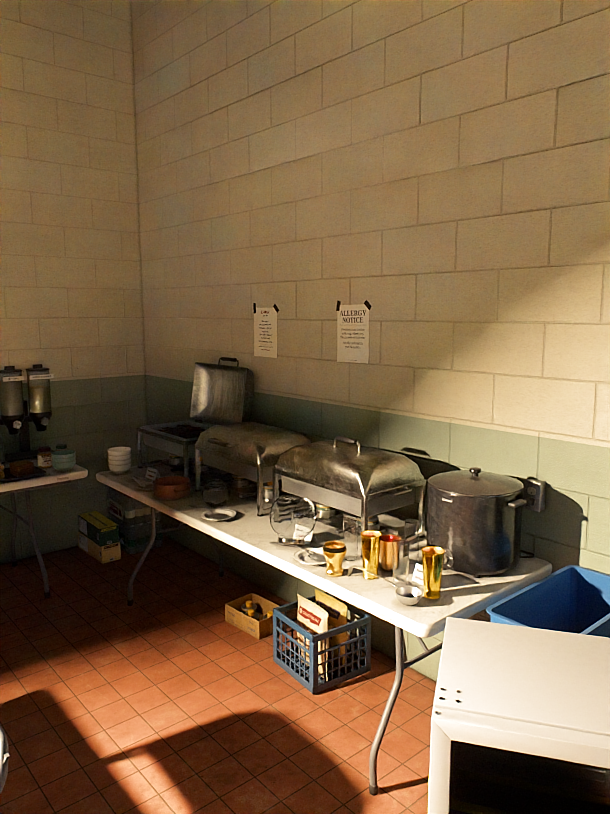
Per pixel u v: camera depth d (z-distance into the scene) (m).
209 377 4.044
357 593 2.121
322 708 2.710
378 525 2.616
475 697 1.357
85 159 4.340
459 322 2.622
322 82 3.088
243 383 3.788
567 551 2.358
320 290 3.240
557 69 2.214
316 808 2.165
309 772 2.334
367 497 2.394
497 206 2.440
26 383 4.247
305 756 2.418
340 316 3.147
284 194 3.381
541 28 2.244
